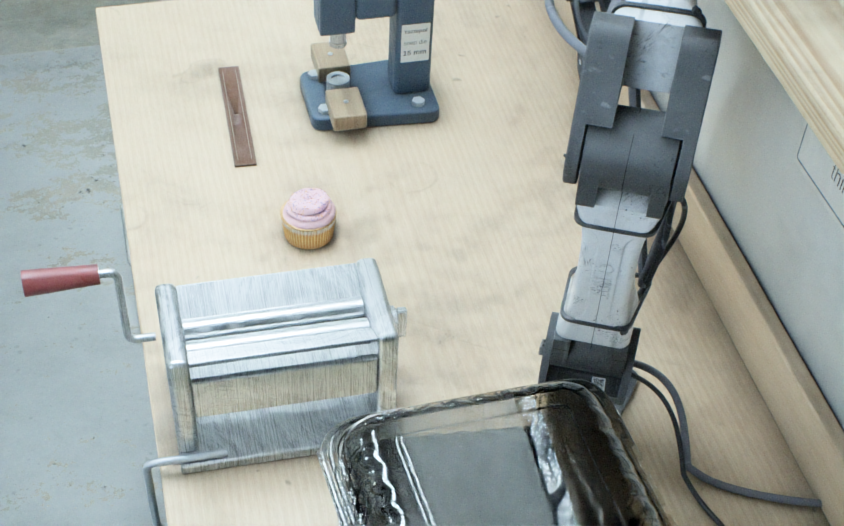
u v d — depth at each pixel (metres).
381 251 1.467
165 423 1.305
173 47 1.710
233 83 1.657
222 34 1.730
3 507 2.363
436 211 1.511
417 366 1.357
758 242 1.338
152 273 1.441
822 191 1.194
